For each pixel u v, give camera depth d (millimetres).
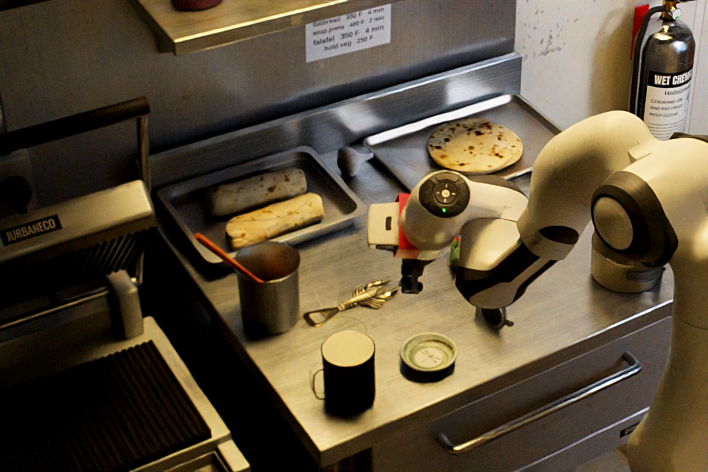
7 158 2322
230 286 2378
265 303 2243
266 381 2196
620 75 3284
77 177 2465
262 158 2648
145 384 2255
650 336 2536
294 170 2604
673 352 1694
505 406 2359
